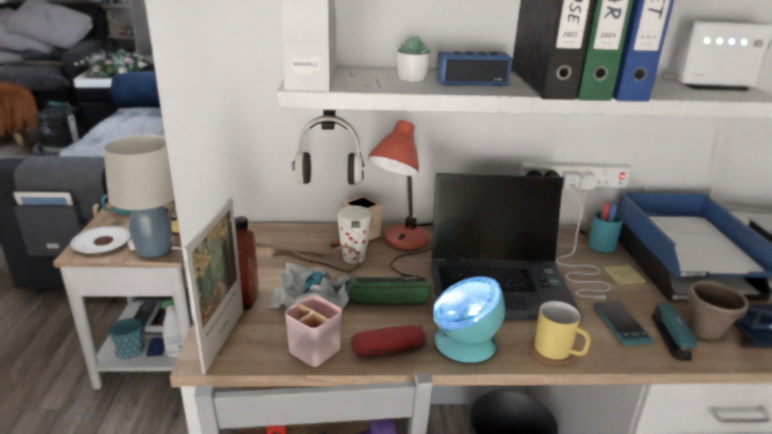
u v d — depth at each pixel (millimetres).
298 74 1248
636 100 1275
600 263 1535
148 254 1826
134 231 1789
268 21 1440
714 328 1228
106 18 6001
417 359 1165
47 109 4063
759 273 1359
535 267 1474
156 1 1407
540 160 1648
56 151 4062
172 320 2014
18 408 1965
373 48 1482
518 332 1256
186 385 1108
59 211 2246
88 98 4241
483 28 1471
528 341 1229
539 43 1288
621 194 1631
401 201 1689
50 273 2441
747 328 1277
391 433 1289
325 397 933
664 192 1715
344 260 1496
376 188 1666
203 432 942
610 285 1432
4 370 2126
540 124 1598
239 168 1619
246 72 1496
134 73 3668
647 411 1218
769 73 1560
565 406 1655
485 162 1644
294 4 1182
